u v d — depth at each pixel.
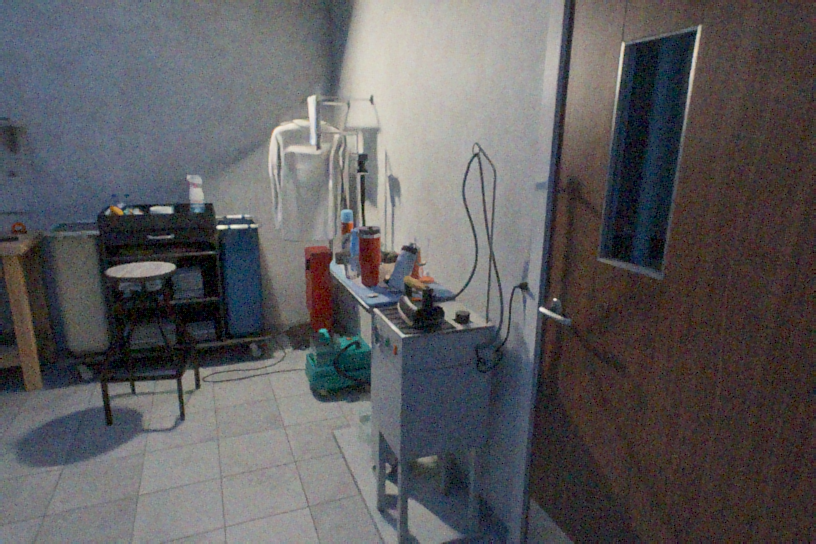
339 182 3.386
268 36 3.618
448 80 2.150
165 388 3.205
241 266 3.434
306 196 3.351
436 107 2.274
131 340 3.342
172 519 2.126
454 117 2.127
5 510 2.178
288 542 2.011
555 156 1.550
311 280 3.753
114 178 3.491
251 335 3.602
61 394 3.123
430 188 2.400
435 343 1.727
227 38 3.532
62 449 2.587
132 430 2.753
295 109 3.795
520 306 1.789
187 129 3.575
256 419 2.867
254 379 3.334
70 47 3.242
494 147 1.863
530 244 1.706
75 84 3.295
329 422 2.845
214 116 3.616
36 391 3.157
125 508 2.187
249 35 3.575
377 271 2.139
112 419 2.856
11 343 3.201
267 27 3.603
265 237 3.938
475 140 1.984
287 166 3.241
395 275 2.055
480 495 2.179
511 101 1.743
